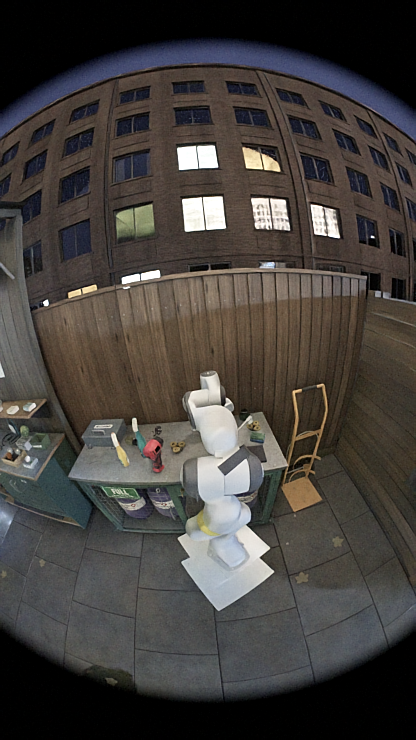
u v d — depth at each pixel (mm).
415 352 889
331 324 1402
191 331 1371
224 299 1293
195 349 1425
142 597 805
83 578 847
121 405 1561
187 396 808
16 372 1232
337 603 544
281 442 1847
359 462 1526
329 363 1535
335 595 618
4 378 1240
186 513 1161
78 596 660
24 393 1315
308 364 1532
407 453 931
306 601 660
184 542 778
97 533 1328
